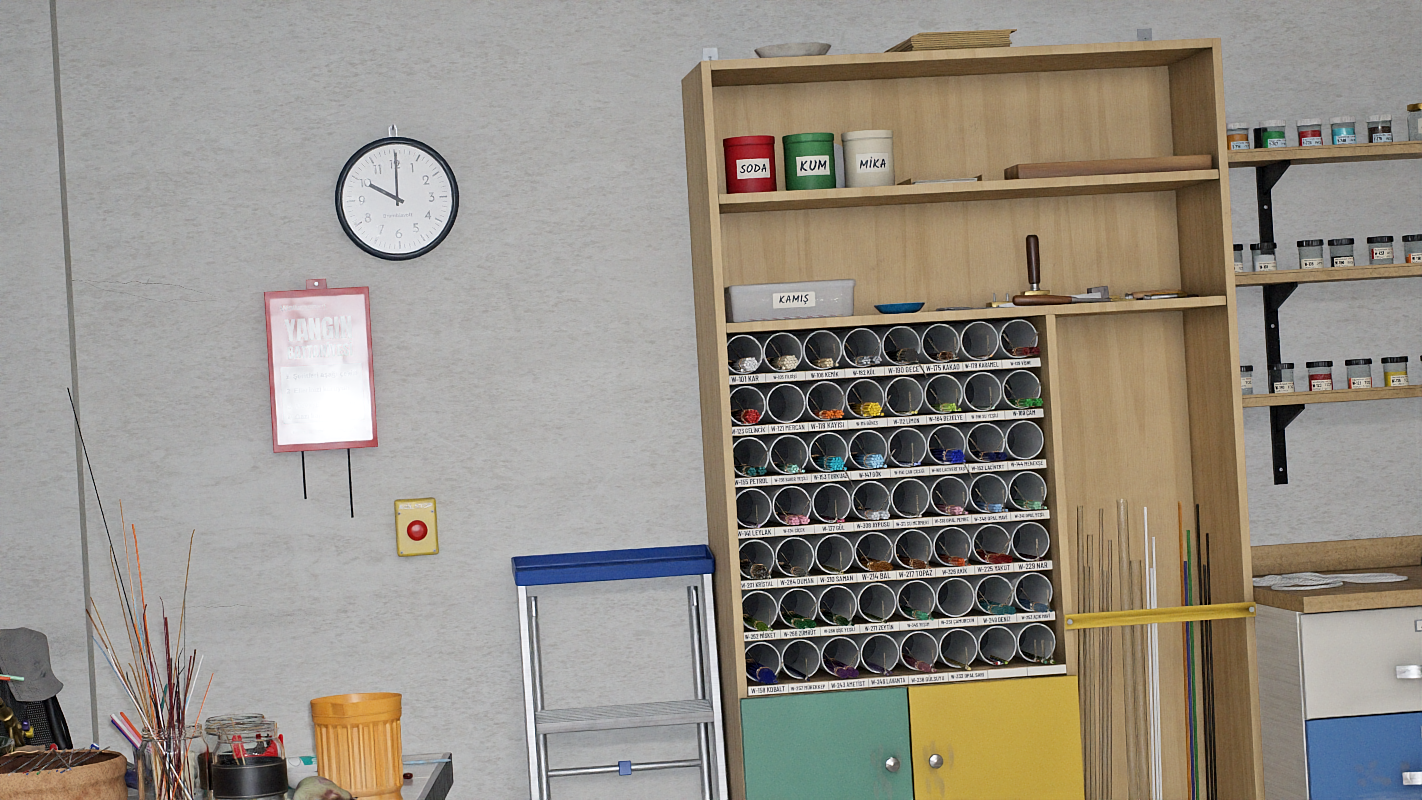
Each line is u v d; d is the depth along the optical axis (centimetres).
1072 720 570.0
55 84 570.9
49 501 567.8
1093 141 604.7
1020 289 602.7
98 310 582.8
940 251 600.8
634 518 595.4
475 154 591.9
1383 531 614.2
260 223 586.7
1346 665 550.3
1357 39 614.1
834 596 597.4
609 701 594.6
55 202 568.2
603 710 585.7
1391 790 551.2
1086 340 604.3
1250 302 611.0
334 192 588.5
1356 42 614.0
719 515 575.9
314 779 425.5
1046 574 583.7
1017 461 577.4
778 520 573.4
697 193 580.6
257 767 416.6
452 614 590.9
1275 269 598.9
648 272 596.0
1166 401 606.3
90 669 572.3
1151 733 579.2
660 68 596.5
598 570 582.9
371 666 588.9
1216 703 599.1
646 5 596.2
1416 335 615.2
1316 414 612.6
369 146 584.3
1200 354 596.0
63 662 567.9
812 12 600.3
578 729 580.5
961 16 604.0
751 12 598.8
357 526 588.7
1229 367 577.3
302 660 587.3
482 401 591.8
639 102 596.0
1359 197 613.9
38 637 549.0
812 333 573.3
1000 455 567.6
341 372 582.9
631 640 595.2
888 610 578.8
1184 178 575.7
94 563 582.5
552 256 593.7
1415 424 615.1
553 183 593.8
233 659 585.6
